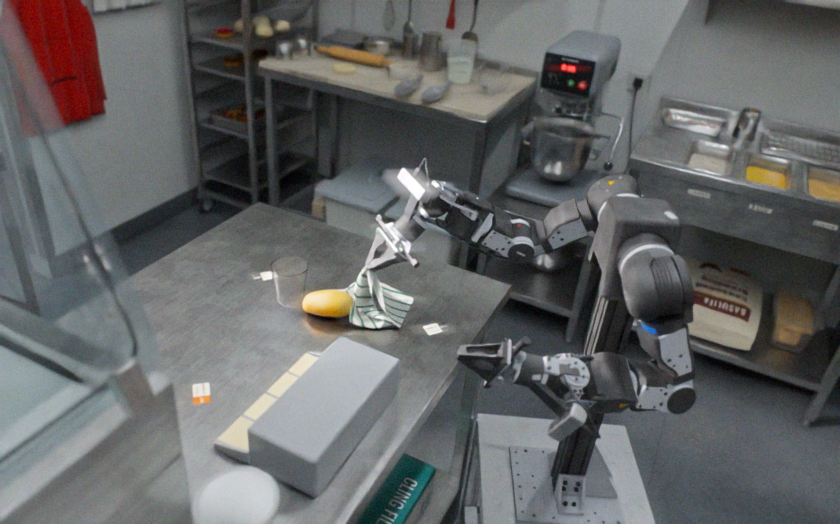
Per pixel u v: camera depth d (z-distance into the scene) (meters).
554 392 1.116
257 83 3.773
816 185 2.356
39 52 2.505
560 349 2.789
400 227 1.343
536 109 3.093
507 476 1.599
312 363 1.141
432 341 1.351
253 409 1.129
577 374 1.092
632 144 2.962
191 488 0.999
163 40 3.091
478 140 2.606
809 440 2.445
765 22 2.532
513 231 1.417
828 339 2.943
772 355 2.547
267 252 1.592
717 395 2.619
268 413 1.030
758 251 2.918
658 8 2.677
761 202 2.211
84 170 2.904
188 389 1.177
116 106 2.959
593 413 1.418
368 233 3.091
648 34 2.736
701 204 2.303
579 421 1.033
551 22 2.890
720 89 2.704
